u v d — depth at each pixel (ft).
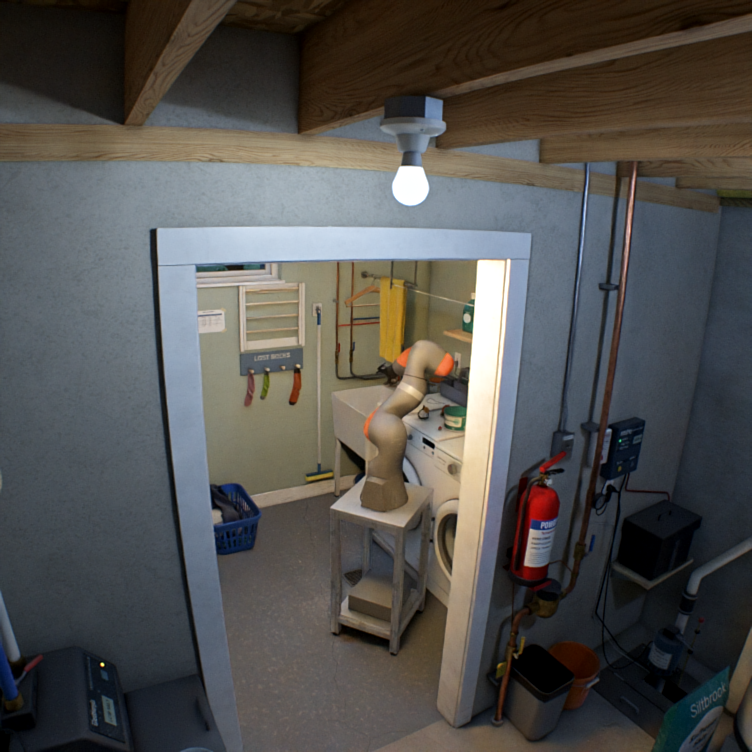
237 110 3.885
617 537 8.121
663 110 2.866
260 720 7.291
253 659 8.508
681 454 8.531
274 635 9.115
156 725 4.162
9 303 3.426
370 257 4.695
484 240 5.263
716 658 8.048
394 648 8.697
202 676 4.954
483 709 7.589
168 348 4.034
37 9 3.040
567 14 1.846
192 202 3.905
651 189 6.461
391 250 4.780
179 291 3.972
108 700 3.797
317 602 10.071
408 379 8.497
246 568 10.993
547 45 1.955
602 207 6.095
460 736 7.137
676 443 8.340
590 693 7.847
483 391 6.063
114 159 3.533
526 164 5.351
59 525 3.949
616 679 8.101
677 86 2.762
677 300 7.354
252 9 3.355
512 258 5.500
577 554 7.098
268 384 12.652
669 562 7.847
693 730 5.786
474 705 7.430
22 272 3.424
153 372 4.072
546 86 3.599
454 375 13.891
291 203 4.290
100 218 3.606
